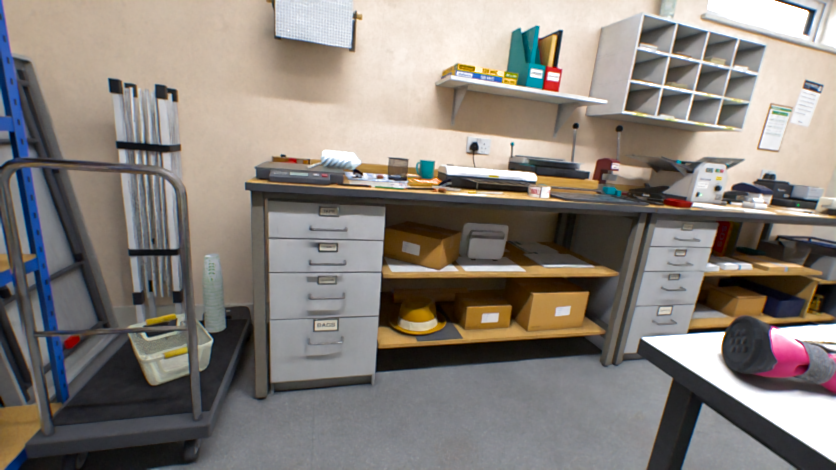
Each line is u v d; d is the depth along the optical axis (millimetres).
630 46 1948
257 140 1820
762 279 2650
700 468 1351
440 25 1913
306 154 1898
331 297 1409
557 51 1883
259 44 1718
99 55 1572
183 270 1001
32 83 1478
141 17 1577
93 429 1055
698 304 2462
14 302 1291
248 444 1260
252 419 1370
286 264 1369
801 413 392
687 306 2020
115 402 1157
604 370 1927
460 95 1947
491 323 1836
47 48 1521
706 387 437
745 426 396
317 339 1479
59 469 1107
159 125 1650
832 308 2688
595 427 1506
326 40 1553
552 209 1621
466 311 1782
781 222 2050
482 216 2265
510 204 1508
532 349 2064
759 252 2558
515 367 1873
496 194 1587
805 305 2411
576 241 2360
